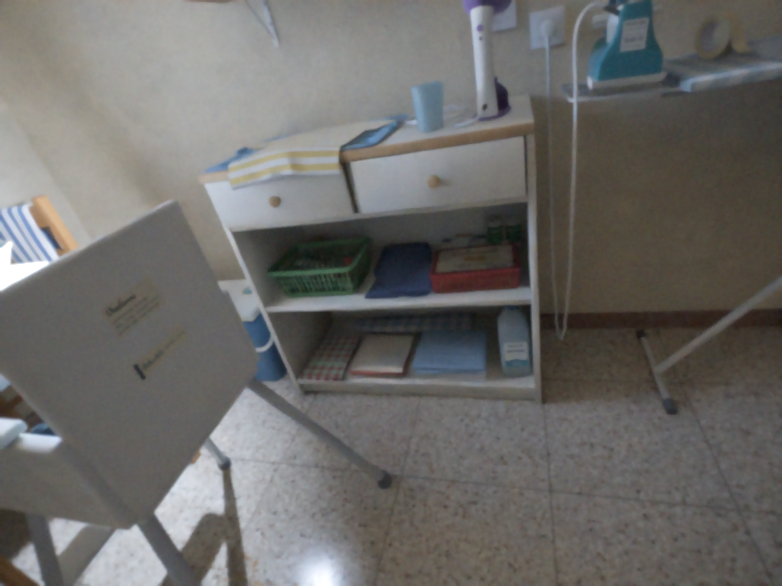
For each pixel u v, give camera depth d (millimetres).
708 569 837
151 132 1526
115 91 1470
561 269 1435
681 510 940
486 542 965
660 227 1280
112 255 540
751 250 1253
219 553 1071
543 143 1229
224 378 728
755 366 1237
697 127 1116
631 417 1173
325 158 968
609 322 1492
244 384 787
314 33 1214
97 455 511
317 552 1023
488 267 1136
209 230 1714
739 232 1234
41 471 505
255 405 1532
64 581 768
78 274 498
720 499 944
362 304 1227
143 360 576
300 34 1224
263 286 1326
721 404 1151
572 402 1258
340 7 1162
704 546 872
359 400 1447
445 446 1213
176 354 631
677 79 799
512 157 877
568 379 1339
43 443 480
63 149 1665
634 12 717
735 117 1084
